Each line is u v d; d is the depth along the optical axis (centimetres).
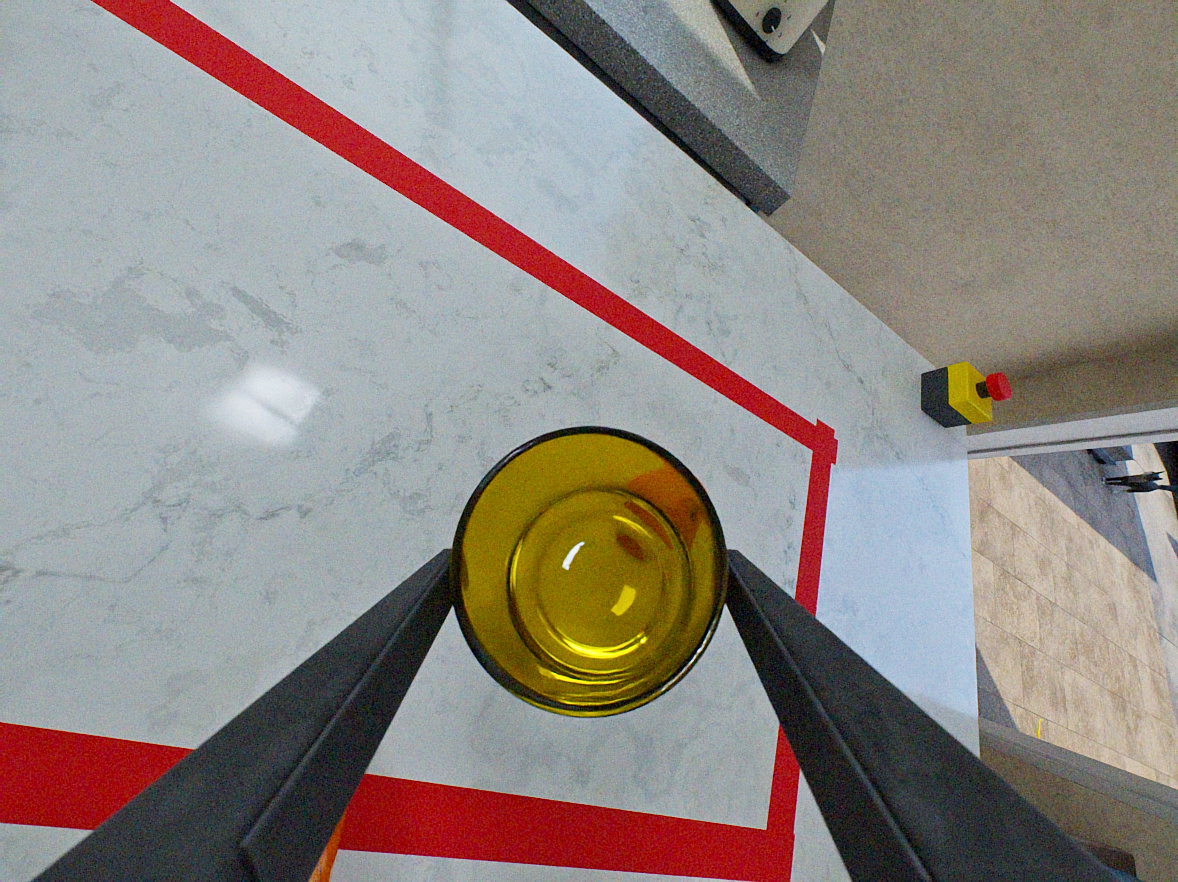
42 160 20.2
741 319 42.1
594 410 31.7
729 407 38.6
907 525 48.0
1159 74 69.1
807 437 43.0
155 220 21.8
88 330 19.7
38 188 19.9
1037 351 124.7
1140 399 108.7
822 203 107.8
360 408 24.3
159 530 19.3
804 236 118.0
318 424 23.2
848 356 49.9
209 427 21.0
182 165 22.8
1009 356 129.9
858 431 47.5
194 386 21.0
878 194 101.1
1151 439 113.1
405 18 31.4
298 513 21.9
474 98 32.8
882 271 119.2
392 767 21.4
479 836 22.5
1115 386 114.2
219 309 22.2
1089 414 116.3
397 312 26.5
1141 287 99.0
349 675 6.7
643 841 26.5
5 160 19.6
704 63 49.4
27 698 16.6
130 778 17.3
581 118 37.8
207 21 25.0
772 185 51.6
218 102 24.3
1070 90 74.3
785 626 7.6
